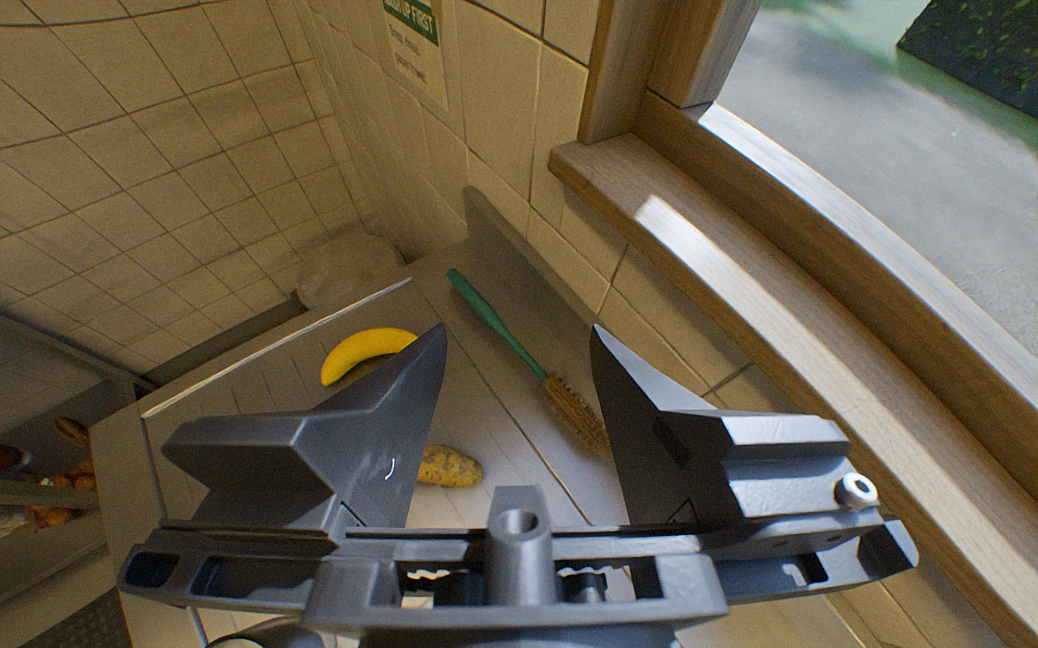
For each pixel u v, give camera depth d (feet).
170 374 4.067
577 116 0.812
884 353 0.649
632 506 0.323
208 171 2.795
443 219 2.105
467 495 1.224
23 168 1.999
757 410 0.845
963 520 0.506
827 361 0.623
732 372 0.853
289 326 1.431
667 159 0.869
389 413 0.268
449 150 1.506
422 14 1.059
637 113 0.862
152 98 2.178
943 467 0.547
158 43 1.989
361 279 2.712
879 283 0.618
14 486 1.920
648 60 0.732
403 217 3.001
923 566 0.636
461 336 1.483
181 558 0.187
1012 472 0.553
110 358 3.391
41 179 2.088
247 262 3.700
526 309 1.575
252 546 0.198
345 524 0.211
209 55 2.206
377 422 0.250
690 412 0.223
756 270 0.710
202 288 3.570
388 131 2.064
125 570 0.177
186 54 2.120
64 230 2.373
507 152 1.145
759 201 0.737
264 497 0.195
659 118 0.820
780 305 0.673
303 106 2.888
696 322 0.867
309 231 3.908
